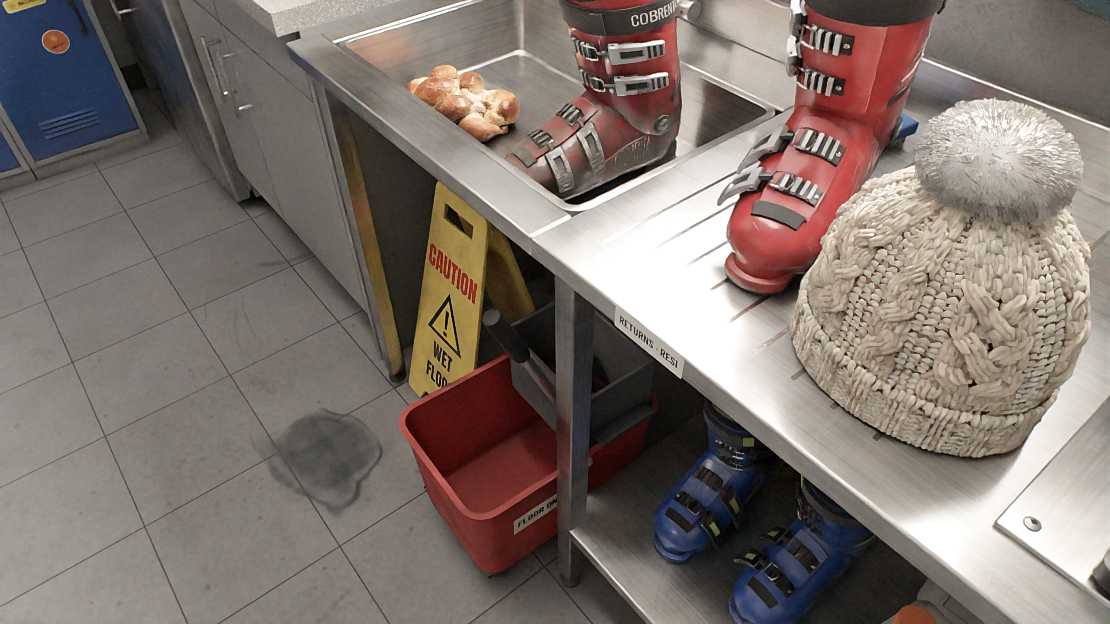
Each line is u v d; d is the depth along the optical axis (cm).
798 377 70.4
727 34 124.2
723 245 84.9
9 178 244.6
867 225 60.3
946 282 55.5
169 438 171.9
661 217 89.0
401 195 163.6
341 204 155.7
